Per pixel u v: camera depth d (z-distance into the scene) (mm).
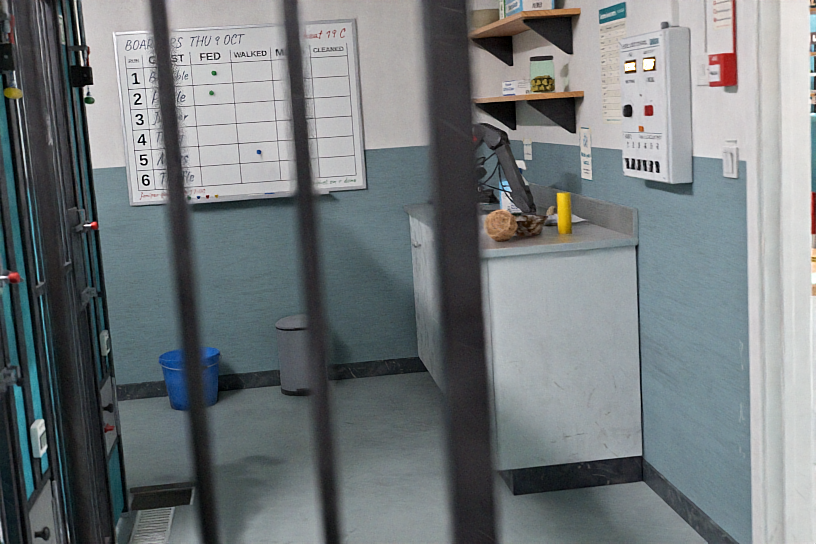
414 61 5466
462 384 558
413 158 5536
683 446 3478
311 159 542
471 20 532
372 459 4327
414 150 5531
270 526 3691
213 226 5454
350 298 5598
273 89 5384
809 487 2912
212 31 5306
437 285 558
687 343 3370
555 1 4515
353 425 4812
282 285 5542
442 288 550
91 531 560
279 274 5532
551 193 4759
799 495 2905
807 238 2809
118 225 5393
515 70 5316
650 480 3808
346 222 5539
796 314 2829
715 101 3013
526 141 5210
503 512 3678
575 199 4395
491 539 572
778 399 2857
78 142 3498
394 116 5493
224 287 5505
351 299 5600
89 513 558
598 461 3850
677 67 3156
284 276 5537
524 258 3706
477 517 569
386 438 4590
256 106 5385
